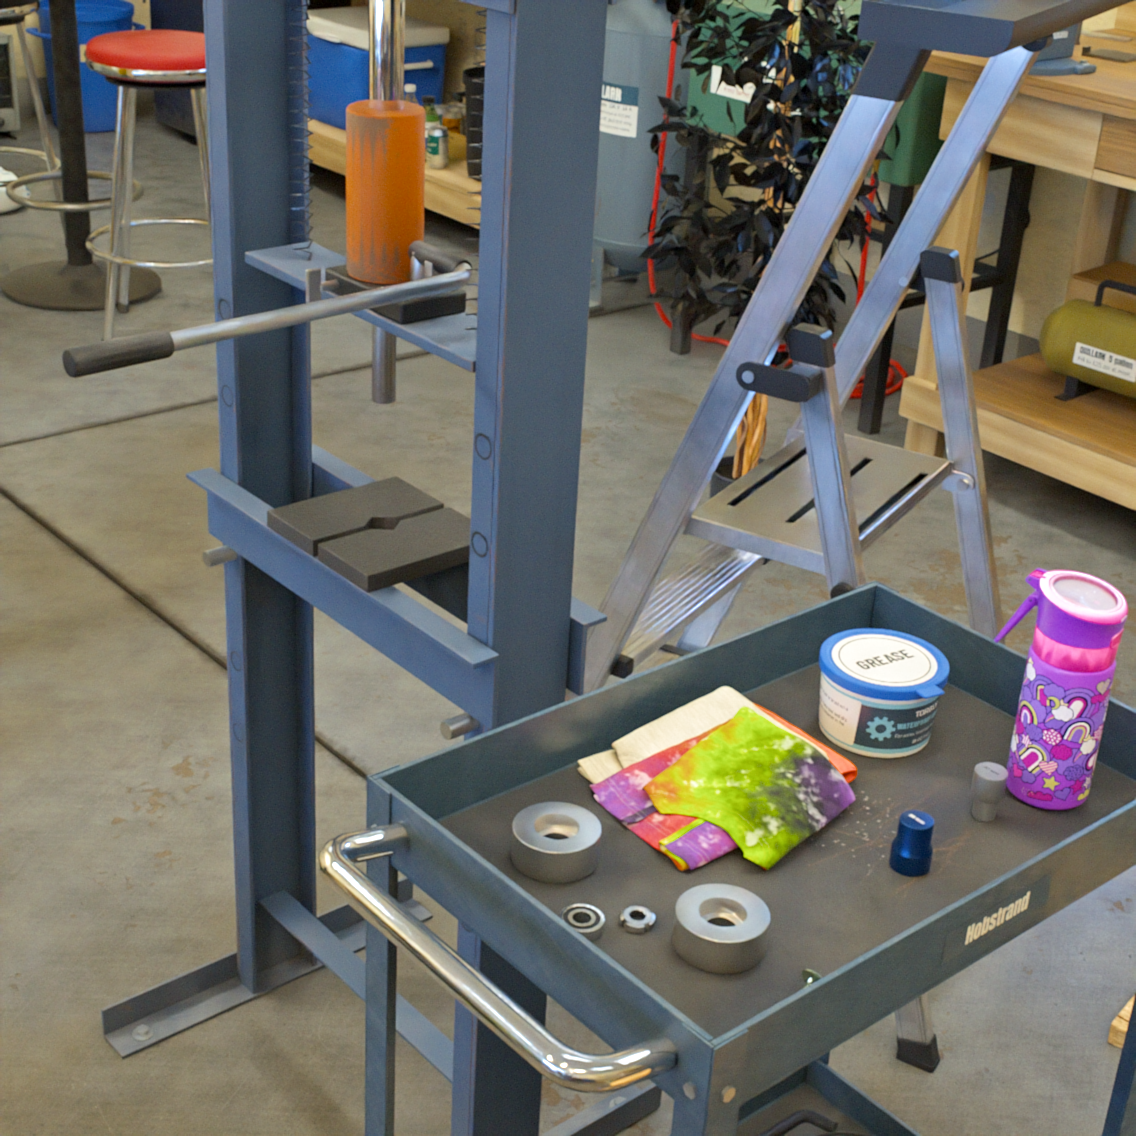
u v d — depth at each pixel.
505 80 1.495
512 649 1.742
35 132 6.521
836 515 2.085
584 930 1.356
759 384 2.037
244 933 2.331
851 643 1.657
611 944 1.360
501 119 1.511
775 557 2.179
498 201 1.542
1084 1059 2.340
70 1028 2.290
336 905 2.545
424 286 1.629
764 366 2.026
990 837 1.516
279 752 2.274
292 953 2.425
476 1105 1.979
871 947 1.374
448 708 3.046
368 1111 1.586
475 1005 1.221
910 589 3.550
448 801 1.501
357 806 2.769
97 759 2.849
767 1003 1.309
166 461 3.920
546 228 1.570
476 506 1.683
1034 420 3.815
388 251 1.744
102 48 4.246
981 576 2.475
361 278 1.761
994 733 1.670
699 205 3.418
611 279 5.039
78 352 1.408
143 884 2.566
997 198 4.544
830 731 1.636
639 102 4.725
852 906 1.419
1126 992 2.468
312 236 5.529
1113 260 4.332
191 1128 2.146
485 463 1.654
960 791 1.578
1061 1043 2.366
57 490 3.754
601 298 5.128
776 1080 1.242
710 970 1.336
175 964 2.412
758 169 3.565
